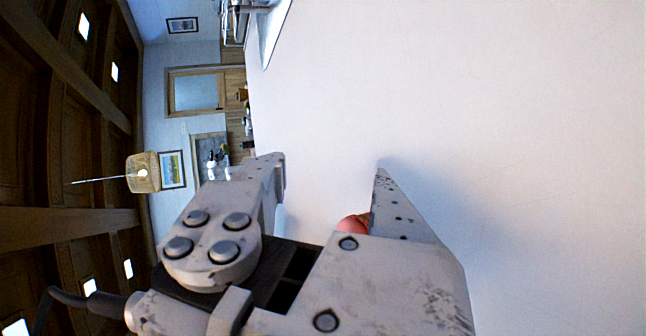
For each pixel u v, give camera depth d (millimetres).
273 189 111
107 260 2768
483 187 92
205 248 51
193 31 4877
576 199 59
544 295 68
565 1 51
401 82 128
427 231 74
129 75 4420
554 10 55
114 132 3782
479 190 94
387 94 140
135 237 4131
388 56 134
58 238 1699
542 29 61
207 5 4260
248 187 73
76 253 2193
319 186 255
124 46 4256
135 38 4168
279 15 304
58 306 1533
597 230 53
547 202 68
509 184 81
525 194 76
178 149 4876
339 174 210
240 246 52
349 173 194
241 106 5529
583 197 57
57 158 1859
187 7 4156
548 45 60
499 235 86
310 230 299
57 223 1727
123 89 4333
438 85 106
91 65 2928
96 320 2222
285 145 355
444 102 105
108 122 3202
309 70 241
